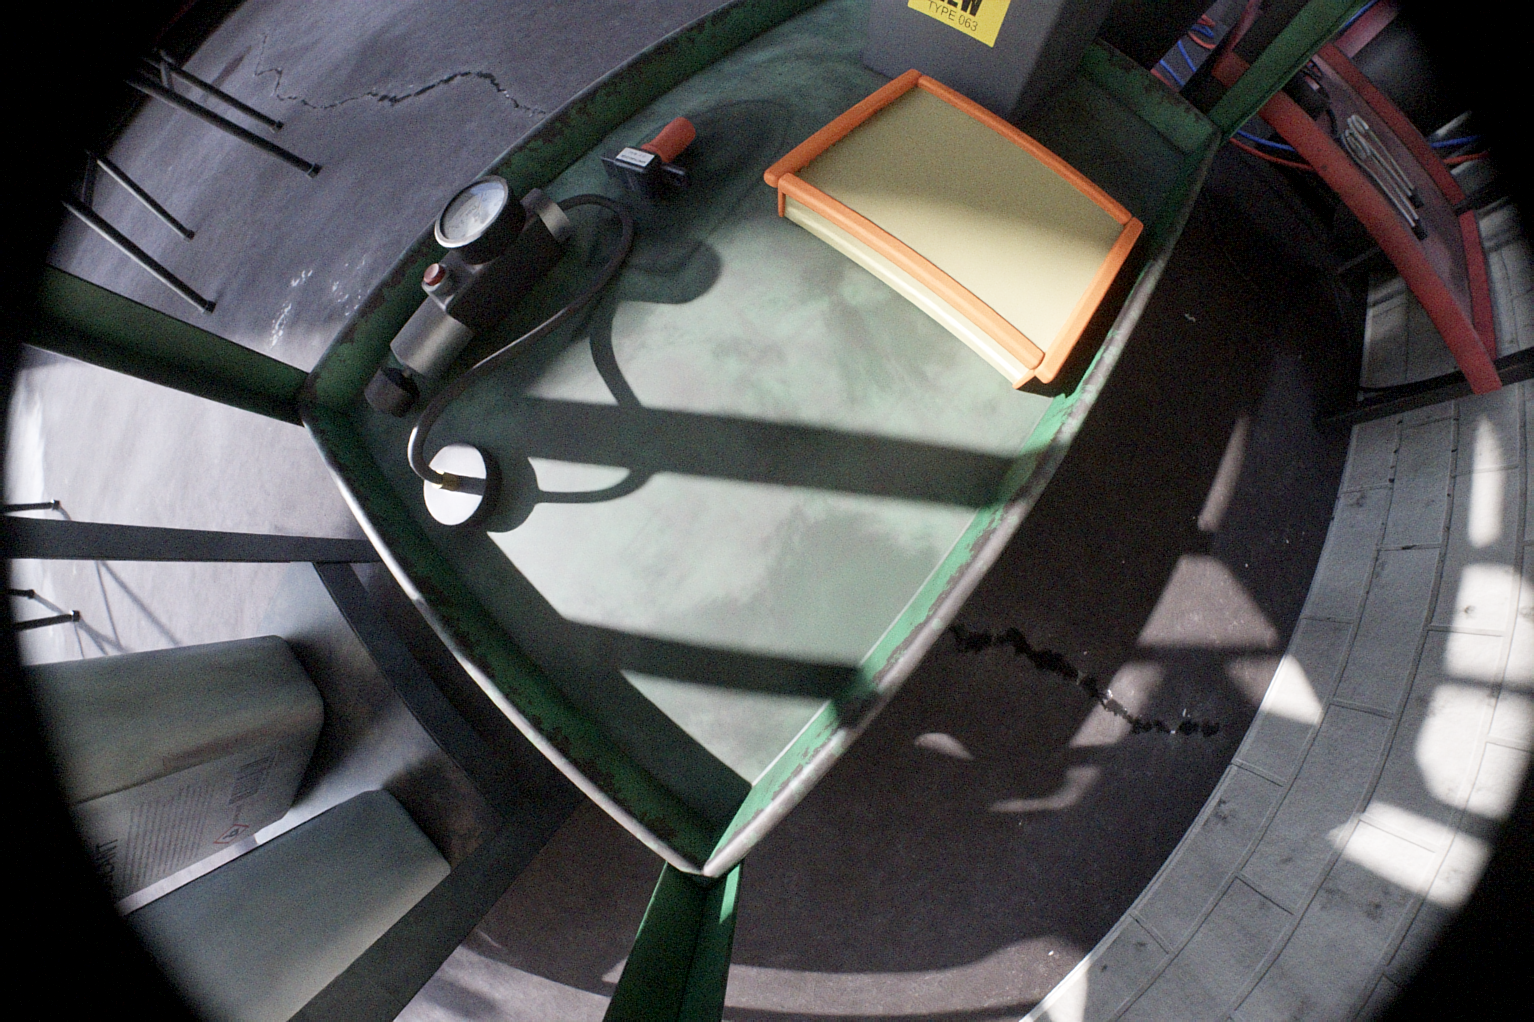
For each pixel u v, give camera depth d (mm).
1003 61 217
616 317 255
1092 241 229
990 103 252
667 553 236
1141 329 399
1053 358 208
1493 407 192
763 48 294
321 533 366
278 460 378
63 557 84
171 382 120
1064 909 317
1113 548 367
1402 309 348
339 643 256
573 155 273
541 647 228
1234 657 351
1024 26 186
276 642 240
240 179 462
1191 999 194
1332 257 433
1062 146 281
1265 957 173
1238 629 355
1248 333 404
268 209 442
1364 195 190
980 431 245
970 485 241
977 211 229
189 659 163
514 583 233
